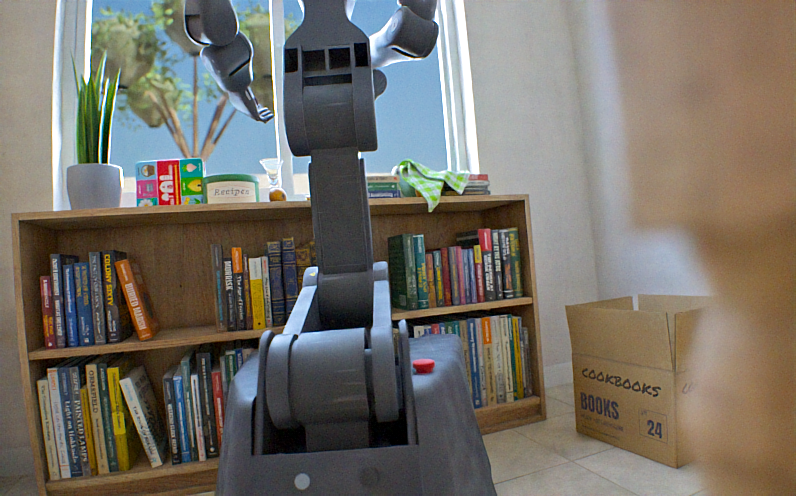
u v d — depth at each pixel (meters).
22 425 1.284
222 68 0.969
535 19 1.985
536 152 1.946
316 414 0.704
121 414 1.142
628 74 0.119
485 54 1.888
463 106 1.932
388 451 0.680
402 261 1.440
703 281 0.114
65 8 1.452
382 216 1.670
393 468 0.672
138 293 1.172
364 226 1.055
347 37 1.027
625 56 0.119
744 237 0.095
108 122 1.289
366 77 0.988
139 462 1.190
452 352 0.958
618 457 1.190
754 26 0.085
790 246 0.088
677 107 0.106
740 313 0.102
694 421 0.109
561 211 1.974
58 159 1.404
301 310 0.918
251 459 0.677
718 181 0.097
